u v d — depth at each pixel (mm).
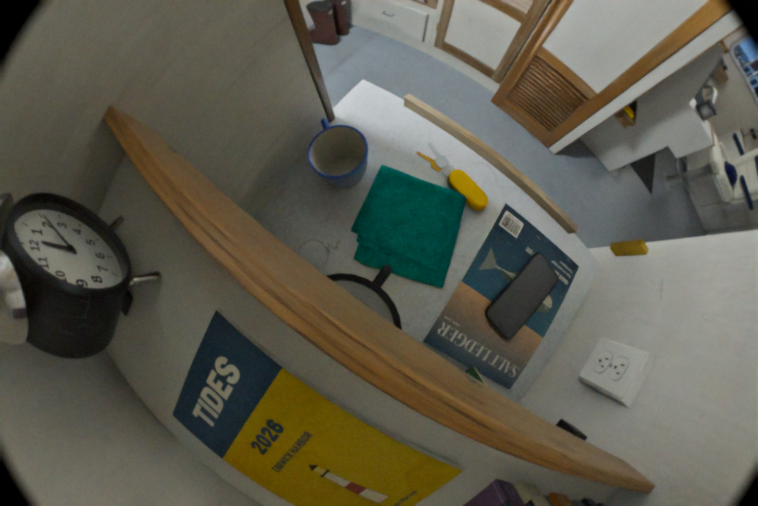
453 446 130
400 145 463
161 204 134
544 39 675
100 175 119
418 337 455
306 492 124
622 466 111
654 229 1324
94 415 77
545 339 454
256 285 88
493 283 452
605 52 504
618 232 1322
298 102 336
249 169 348
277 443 125
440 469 123
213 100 200
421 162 462
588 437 238
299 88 312
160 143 130
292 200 461
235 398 125
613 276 399
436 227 452
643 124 789
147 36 80
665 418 134
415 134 464
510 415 108
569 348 421
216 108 212
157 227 134
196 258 133
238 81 210
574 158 1334
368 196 457
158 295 132
